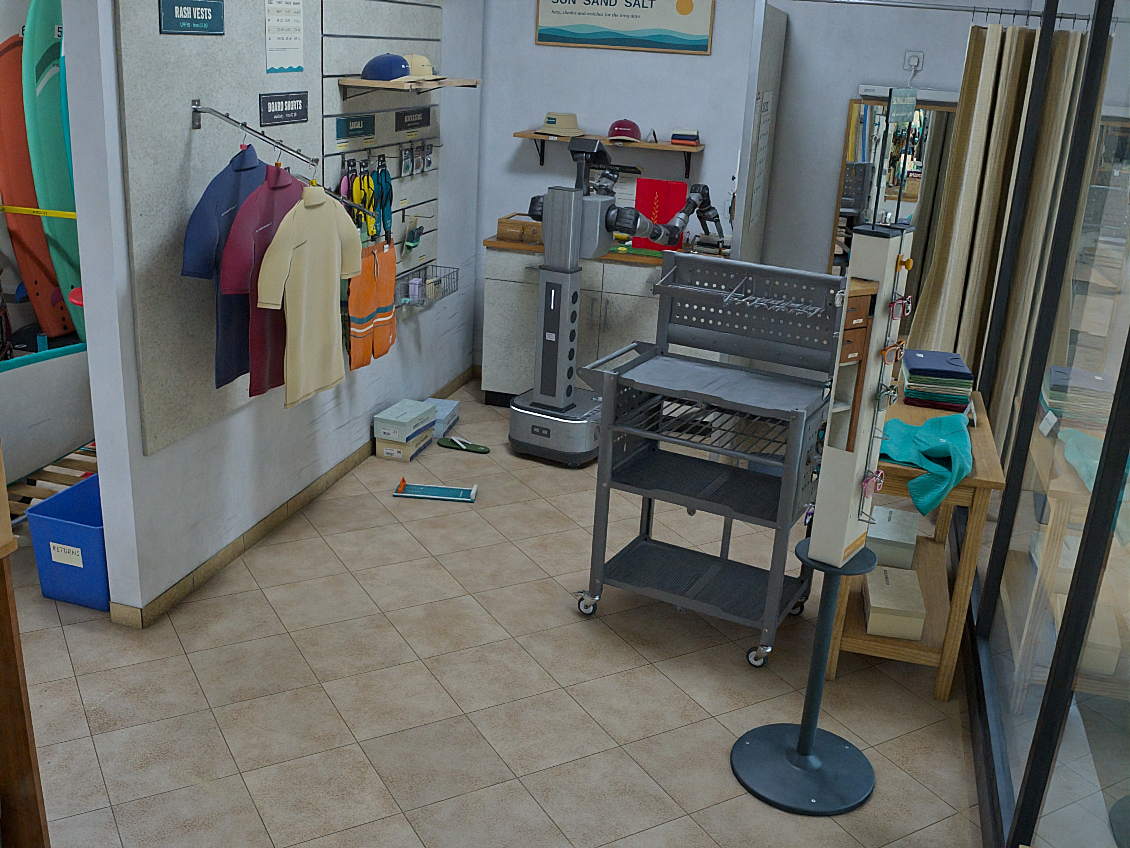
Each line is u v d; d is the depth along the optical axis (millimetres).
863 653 3434
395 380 5281
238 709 3154
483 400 5978
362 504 4581
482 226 6077
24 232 6284
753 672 3510
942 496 3116
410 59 4464
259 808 2755
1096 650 3749
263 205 3308
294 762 2941
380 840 2674
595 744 3101
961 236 4272
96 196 3091
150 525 3502
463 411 5785
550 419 5032
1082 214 4095
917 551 4029
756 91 4381
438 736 3094
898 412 3685
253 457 4079
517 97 5804
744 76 5462
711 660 3566
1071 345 4250
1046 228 4145
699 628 3760
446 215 5614
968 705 3368
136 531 3432
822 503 2716
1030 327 4272
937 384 3729
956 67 5184
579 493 4826
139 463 3400
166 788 2802
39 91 5966
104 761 2886
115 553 3476
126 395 3289
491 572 4068
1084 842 2791
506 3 5667
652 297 5431
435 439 5363
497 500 4702
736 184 4514
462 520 4488
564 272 4846
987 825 2747
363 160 4364
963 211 4249
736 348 3703
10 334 6555
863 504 2748
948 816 2872
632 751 3079
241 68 3595
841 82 5347
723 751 3101
